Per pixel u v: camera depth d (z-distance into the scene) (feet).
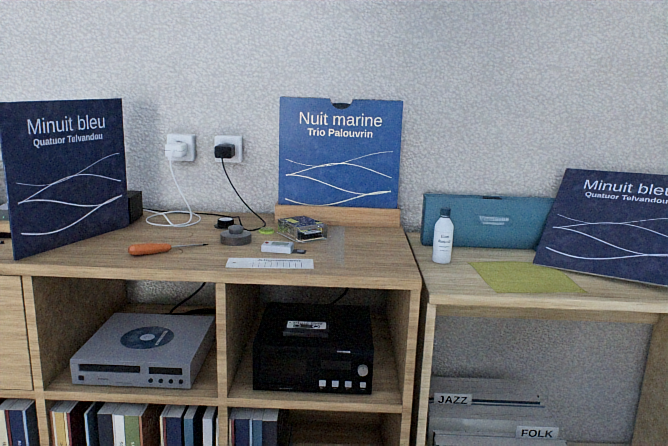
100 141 4.304
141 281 5.551
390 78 5.027
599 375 5.709
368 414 5.789
